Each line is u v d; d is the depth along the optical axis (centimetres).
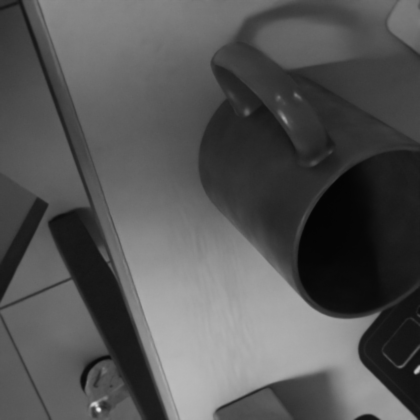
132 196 37.0
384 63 39.7
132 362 89.1
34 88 111.0
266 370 46.2
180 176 37.6
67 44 32.4
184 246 39.6
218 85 36.2
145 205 37.5
